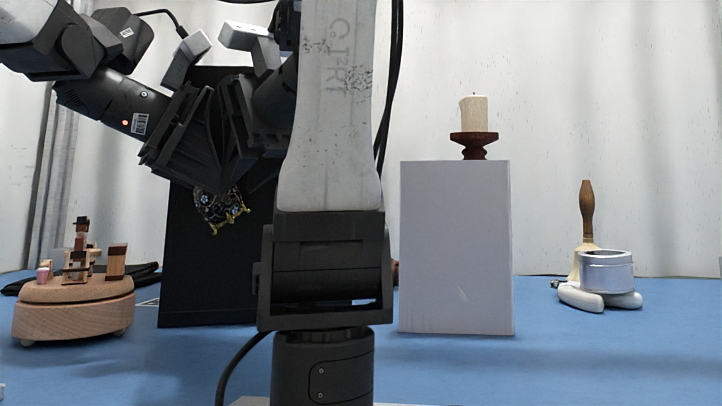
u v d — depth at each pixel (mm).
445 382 581
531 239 1175
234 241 821
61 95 719
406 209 791
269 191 842
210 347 700
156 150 727
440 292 764
